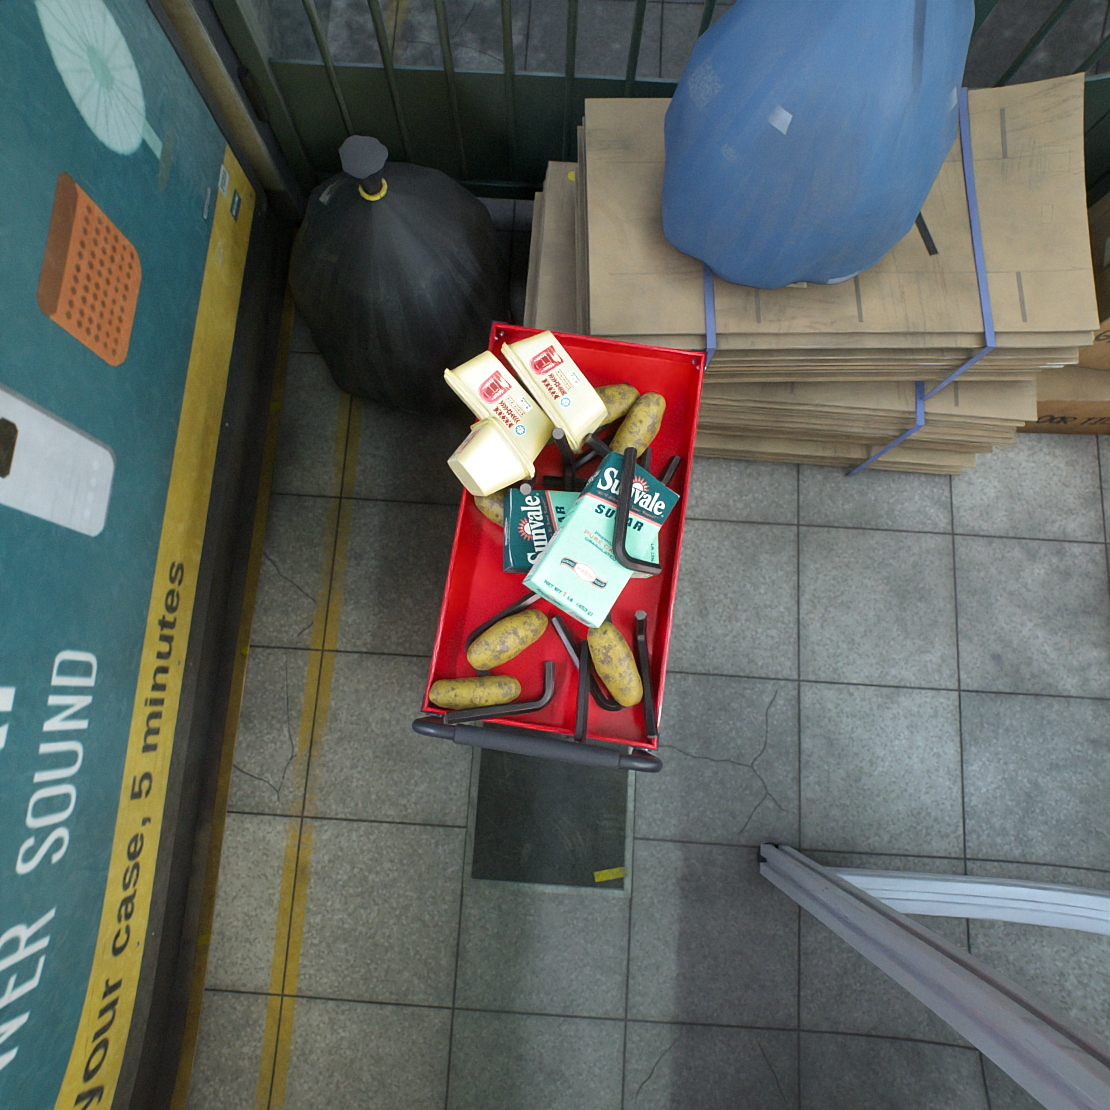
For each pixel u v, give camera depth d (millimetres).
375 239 1043
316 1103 1189
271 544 1364
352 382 1283
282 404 1416
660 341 969
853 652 1323
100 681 958
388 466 1392
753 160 764
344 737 1298
